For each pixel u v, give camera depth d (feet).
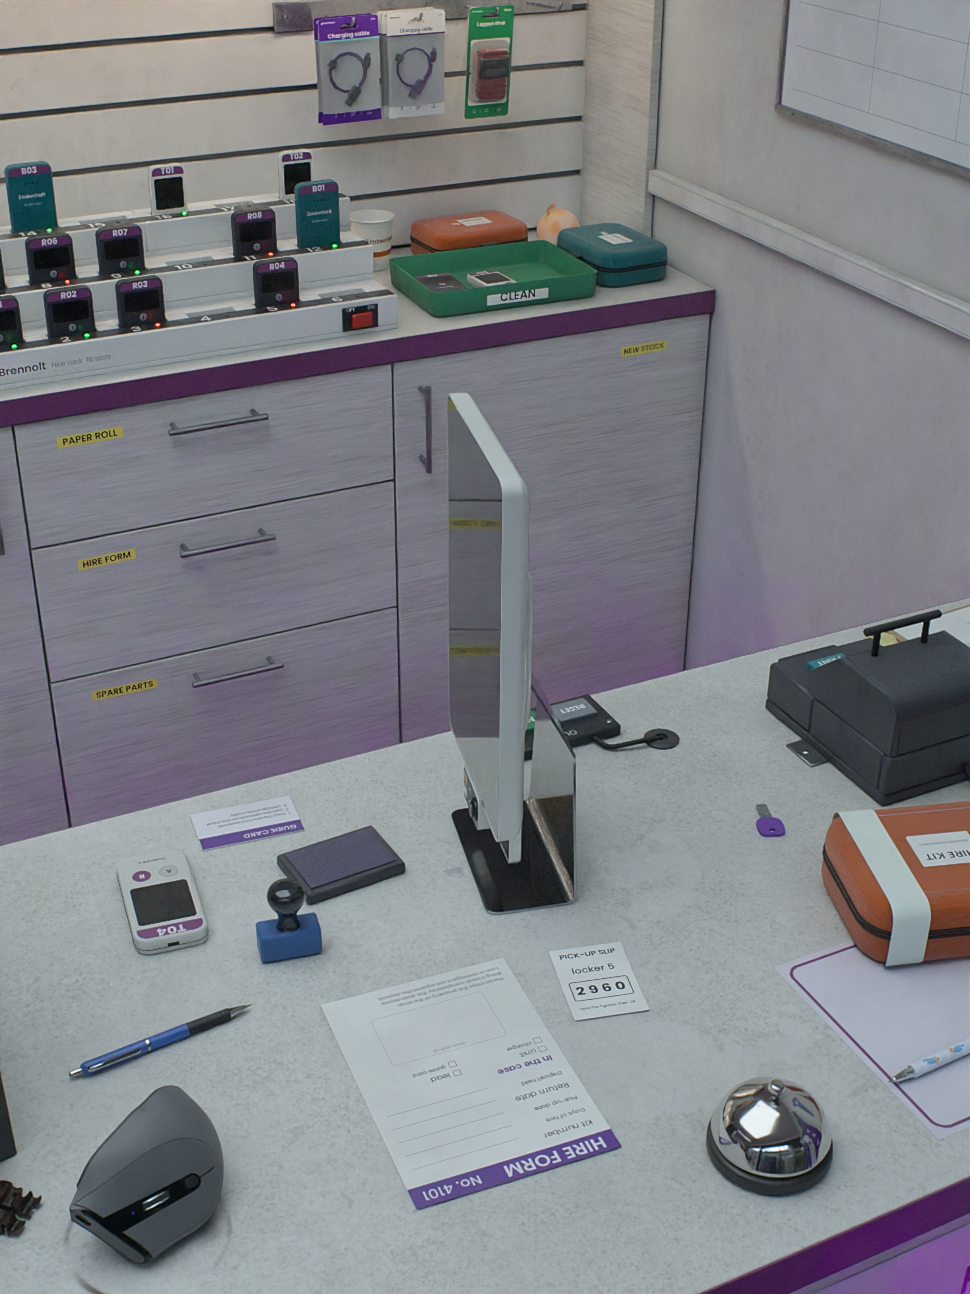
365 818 4.741
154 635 8.695
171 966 4.181
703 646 10.242
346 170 9.505
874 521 8.404
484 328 8.700
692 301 9.206
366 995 4.085
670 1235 3.448
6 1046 3.923
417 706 9.684
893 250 7.809
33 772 8.746
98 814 9.047
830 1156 3.588
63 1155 3.628
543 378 9.036
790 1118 3.533
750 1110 3.557
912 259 7.700
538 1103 3.775
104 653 8.612
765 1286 3.413
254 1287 3.326
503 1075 3.854
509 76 9.326
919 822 4.394
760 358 9.010
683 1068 3.877
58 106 8.633
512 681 3.942
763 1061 3.897
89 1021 4.002
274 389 8.356
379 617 9.278
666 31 9.133
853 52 7.689
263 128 9.177
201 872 4.518
